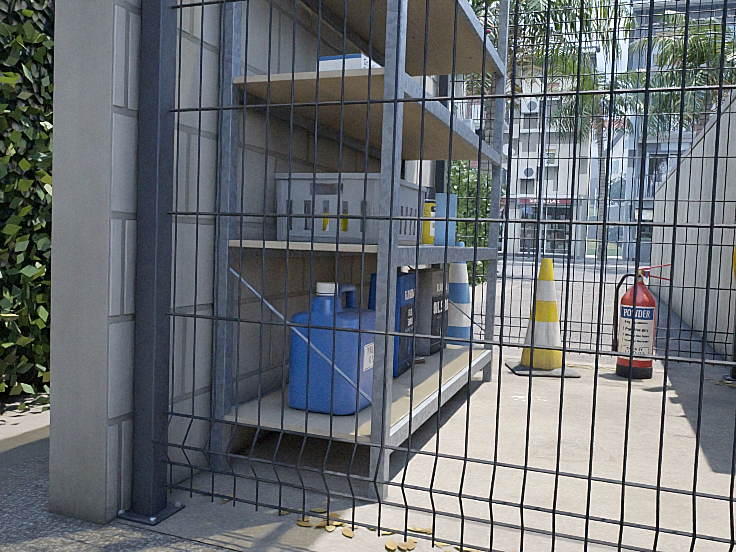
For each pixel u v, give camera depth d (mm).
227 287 1529
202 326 1514
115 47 1204
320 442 1805
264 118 1730
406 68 2656
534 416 2166
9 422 1903
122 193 1243
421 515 1345
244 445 1721
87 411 1250
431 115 1648
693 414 2267
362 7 1978
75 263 1247
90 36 1215
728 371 3136
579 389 2607
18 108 1879
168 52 1253
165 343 1293
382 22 2108
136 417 1284
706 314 941
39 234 2070
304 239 1606
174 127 1284
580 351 1010
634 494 1502
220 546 1181
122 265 1257
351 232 1560
